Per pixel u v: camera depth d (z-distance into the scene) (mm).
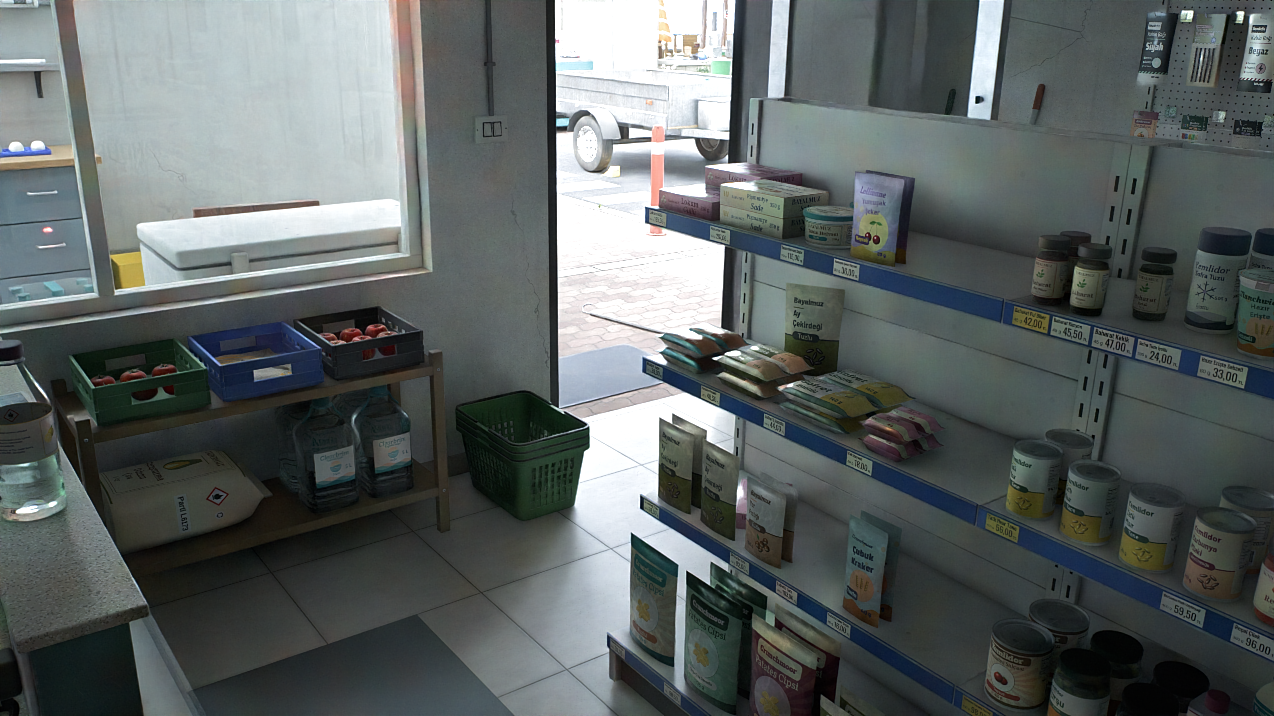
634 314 5756
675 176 10291
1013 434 2022
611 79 10186
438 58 3335
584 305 5778
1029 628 1823
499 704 2559
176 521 2894
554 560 3223
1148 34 3551
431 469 3719
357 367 3075
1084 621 1846
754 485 2249
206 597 2997
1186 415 1744
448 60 3357
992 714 1790
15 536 1172
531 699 2582
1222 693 1525
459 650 2772
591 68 13496
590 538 3358
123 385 2704
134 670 1063
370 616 2917
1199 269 1475
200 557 2927
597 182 9878
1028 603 2063
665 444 2475
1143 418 1805
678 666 2483
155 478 2928
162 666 1518
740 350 2267
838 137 2246
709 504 2372
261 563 3180
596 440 4104
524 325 3790
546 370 3900
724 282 4742
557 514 3511
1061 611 1876
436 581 3097
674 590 2417
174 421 2787
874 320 2255
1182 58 3645
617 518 3490
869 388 2078
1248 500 1534
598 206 8661
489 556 3240
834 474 2435
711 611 2295
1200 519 1468
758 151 2446
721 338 2359
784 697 2138
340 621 2892
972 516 1752
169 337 3075
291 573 3128
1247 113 3508
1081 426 1891
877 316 2246
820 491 2483
